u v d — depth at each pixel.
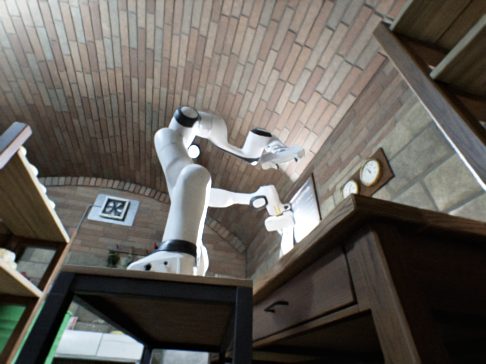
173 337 1.104
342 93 1.784
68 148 3.168
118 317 0.739
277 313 0.819
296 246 0.692
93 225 3.254
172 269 0.646
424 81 0.737
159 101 2.623
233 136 2.607
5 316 1.453
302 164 2.305
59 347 2.209
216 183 3.218
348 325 0.706
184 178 0.773
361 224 0.526
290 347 1.068
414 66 0.786
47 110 2.705
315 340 0.933
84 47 2.250
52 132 2.935
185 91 2.459
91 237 3.158
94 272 0.498
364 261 0.490
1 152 0.956
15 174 1.149
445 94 0.672
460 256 0.532
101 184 3.638
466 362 0.828
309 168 2.229
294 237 2.216
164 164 0.902
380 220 0.511
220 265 3.378
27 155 3.103
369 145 1.512
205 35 2.031
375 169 1.374
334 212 0.552
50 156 3.207
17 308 1.493
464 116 0.611
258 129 1.257
